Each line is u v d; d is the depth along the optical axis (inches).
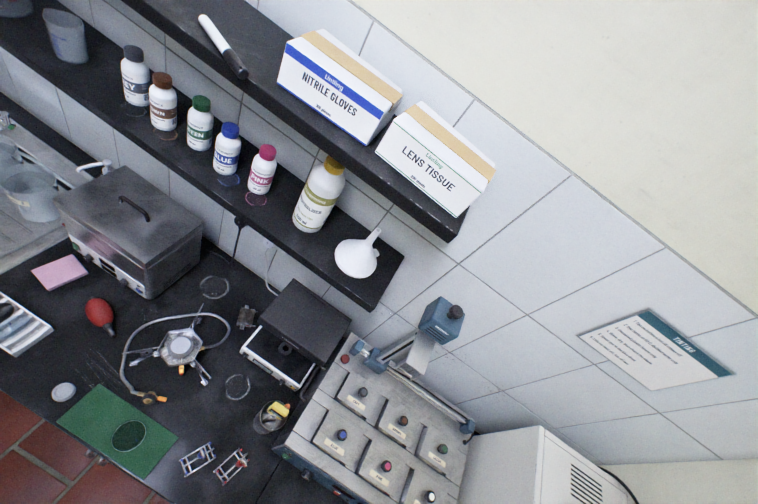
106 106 25.97
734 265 20.63
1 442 49.36
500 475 33.76
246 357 38.47
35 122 43.57
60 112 40.98
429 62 20.45
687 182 18.97
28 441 50.60
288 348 39.72
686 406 28.80
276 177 29.80
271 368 37.79
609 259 23.41
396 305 37.00
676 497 32.15
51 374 31.16
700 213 19.65
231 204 26.17
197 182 26.08
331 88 17.97
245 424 35.77
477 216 25.69
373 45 21.11
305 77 18.11
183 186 39.88
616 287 24.54
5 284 33.24
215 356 38.04
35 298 33.69
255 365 39.39
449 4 18.42
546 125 20.13
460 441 38.32
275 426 36.07
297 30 22.52
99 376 32.60
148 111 27.50
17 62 38.20
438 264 30.51
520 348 32.97
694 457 32.33
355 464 32.22
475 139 22.11
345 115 18.70
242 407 36.50
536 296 28.12
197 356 37.24
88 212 31.63
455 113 21.61
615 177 20.33
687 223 20.26
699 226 20.10
